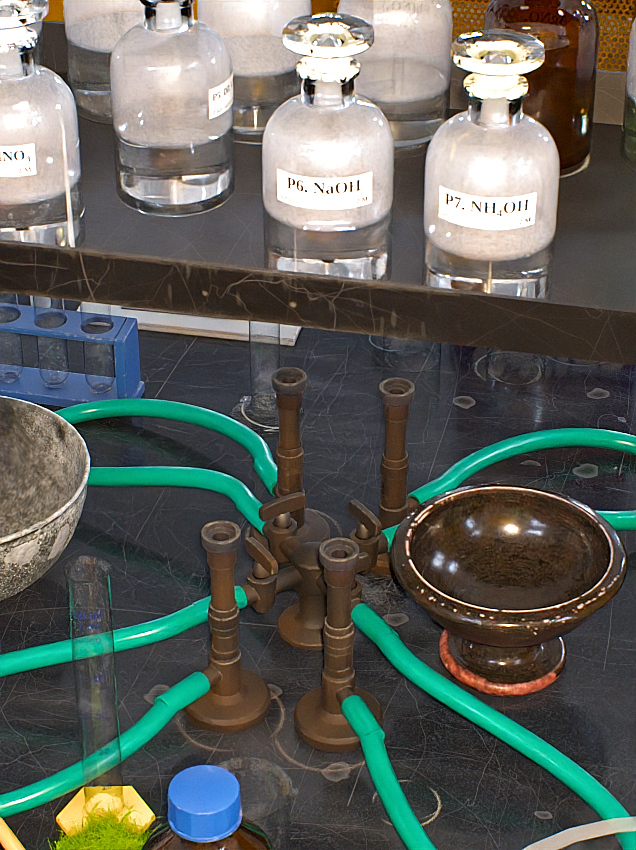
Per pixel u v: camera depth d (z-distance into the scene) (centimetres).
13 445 155.4
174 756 136.3
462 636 137.1
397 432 148.4
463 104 139.5
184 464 164.8
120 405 168.8
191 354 178.8
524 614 133.5
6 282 119.1
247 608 149.4
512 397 173.1
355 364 177.5
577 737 137.9
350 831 130.5
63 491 152.5
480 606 142.4
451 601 134.7
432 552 143.6
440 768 135.4
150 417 170.5
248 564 153.8
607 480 162.9
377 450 166.5
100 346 180.0
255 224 125.7
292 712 140.0
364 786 134.0
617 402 172.4
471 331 113.9
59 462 153.1
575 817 131.5
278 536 146.5
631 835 127.6
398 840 129.9
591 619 148.4
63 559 154.3
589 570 142.0
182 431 168.8
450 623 135.8
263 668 143.8
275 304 115.7
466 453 166.1
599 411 171.3
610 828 129.1
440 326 114.1
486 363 177.6
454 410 171.4
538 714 139.8
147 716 133.8
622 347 112.3
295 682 142.6
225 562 132.8
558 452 166.2
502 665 141.9
